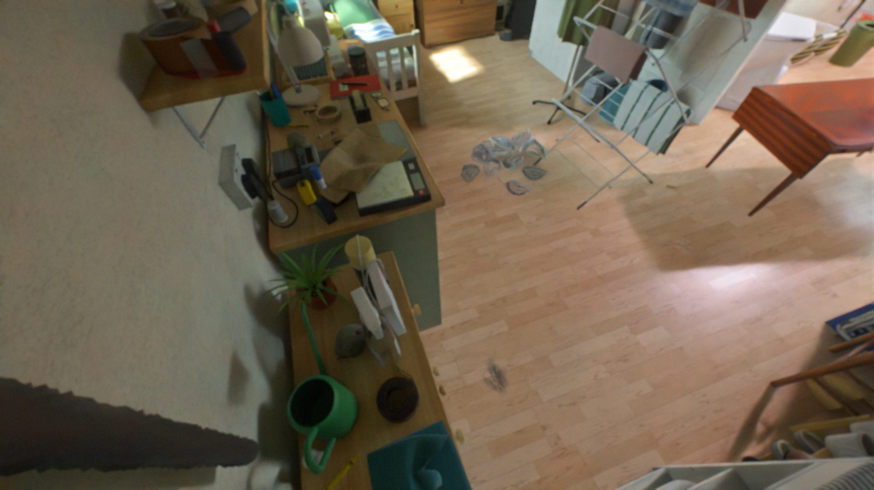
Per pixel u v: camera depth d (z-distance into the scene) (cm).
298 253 87.5
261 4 74.7
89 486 27.0
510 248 188.8
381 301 63.6
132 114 47.3
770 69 235.6
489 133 258.7
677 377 141.9
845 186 205.1
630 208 202.9
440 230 199.8
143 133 48.5
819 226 187.2
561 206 206.9
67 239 31.6
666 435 129.1
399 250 101.6
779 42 216.3
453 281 177.2
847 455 95.0
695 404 135.2
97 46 44.2
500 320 162.1
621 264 178.4
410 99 257.5
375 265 68.7
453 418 136.5
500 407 138.2
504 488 121.5
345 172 94.3
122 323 34.9
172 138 56.1
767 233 186.1
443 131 263.5
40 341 26.6
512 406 138.2
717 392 137.5
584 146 242.6
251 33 63.8
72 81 38.1
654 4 138.8
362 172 90.9
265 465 54.0
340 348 70.1
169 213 48.9
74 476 26.1
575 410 136.1
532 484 121.8
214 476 41.6
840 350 142.0
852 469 53.6
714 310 159.6
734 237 185.6
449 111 281.2
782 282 167.0
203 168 64.1
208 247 57.0
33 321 26.5
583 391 140.4
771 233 186.0
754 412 132.4
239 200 73.3
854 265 170.8
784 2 185.3
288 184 94.0
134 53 52.5
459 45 362.8
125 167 42.5
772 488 64.3
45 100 33.8
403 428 64.7
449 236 196.5
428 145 253.1
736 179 213.7
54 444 19.8
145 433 26.0
